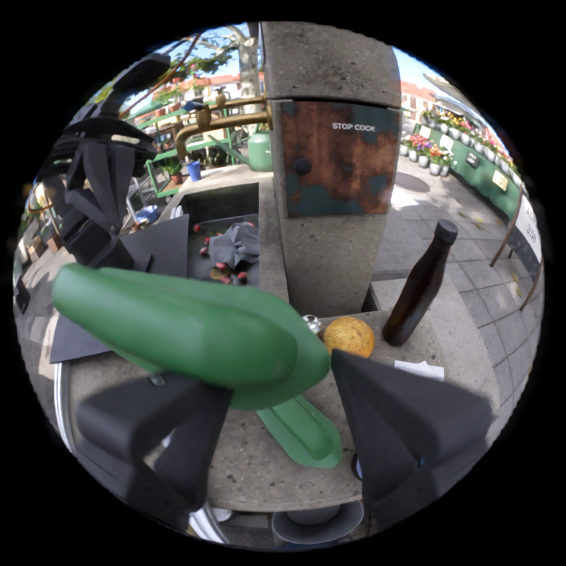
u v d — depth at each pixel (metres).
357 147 0.343
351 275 0.599
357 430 0.066
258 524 0.517
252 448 0.234
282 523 0.450
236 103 0.532
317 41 0.184
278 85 0.262
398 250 0.799
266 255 0.631
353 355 0.086
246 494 0.189
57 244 2.186
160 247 0.472
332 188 0.406
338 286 0.628
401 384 0.052
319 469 0.209
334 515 0.525
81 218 0.306
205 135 1.823
